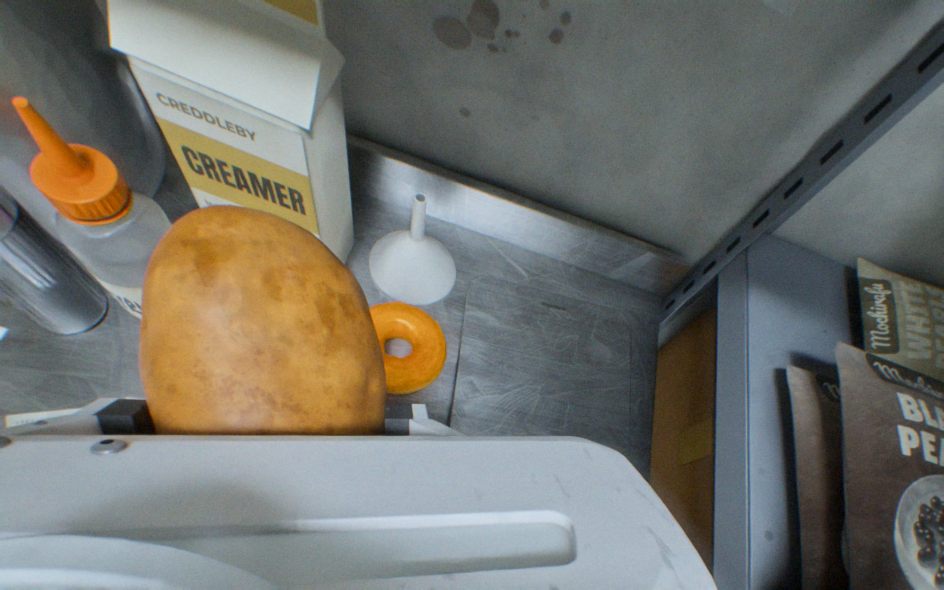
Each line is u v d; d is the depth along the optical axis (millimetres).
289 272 125
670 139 424
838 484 369
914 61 325
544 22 355
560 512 87
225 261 115
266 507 78
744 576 371
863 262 481
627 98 397
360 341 142
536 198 511
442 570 72
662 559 76
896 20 320
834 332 471
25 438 91
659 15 339
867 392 359
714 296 612
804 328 460
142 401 134
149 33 277
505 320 494
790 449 414
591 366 508
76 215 271
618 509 89
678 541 82
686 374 598
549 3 343
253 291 118
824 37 335
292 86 290
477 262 531
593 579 70
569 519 85
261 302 120
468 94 416
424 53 390
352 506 81
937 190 427
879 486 331
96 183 267
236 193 373
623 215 513
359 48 395
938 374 446
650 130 419
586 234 516
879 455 339
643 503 92
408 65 401
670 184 467
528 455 107
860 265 479
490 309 493
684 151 433
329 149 346
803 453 385
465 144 463
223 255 116
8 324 389
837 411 396
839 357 375
